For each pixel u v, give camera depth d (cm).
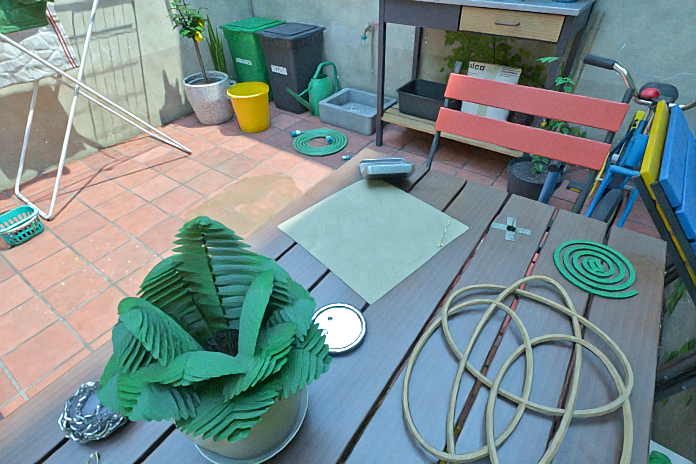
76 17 201.0
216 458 33.7
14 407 111.6
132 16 222.3
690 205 60.2
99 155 229.4
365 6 230.7
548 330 44.9
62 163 174.2
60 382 41.3
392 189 68.1
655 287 49.5
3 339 129.9
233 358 24.4
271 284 25.6
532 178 164.8
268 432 30.0
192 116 270.8
